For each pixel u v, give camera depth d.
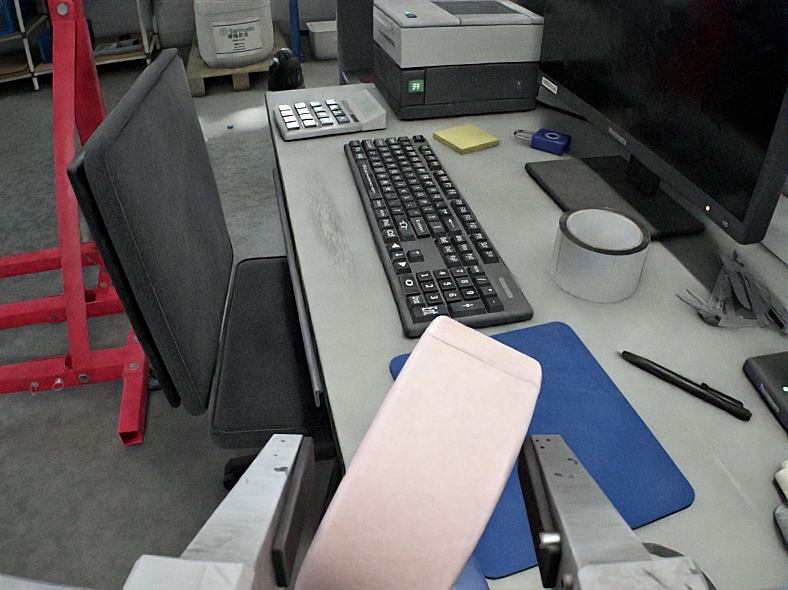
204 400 0.847
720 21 0.527
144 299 0.702
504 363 0.114
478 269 0.639
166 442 1.379
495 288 0.623
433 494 0.096
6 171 2.562
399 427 0.099
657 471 0.452
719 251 0.689
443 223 0.718
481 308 0.588
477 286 0.619
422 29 0.918
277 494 0.099
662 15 0.611
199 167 0.953
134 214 0.653
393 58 0.985
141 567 0.075
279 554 0.091
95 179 0.599
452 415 0.102
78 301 1.328
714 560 0.391
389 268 0.650
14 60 3.603
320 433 0.864
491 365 0.113
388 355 0.563
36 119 3.092
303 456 0.114
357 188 0.806
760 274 0.677
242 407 0.884
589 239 0.684
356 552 0.096
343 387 0.530
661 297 0.638
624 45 0.693
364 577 0.097
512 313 0.593
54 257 1.767
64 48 1.166
